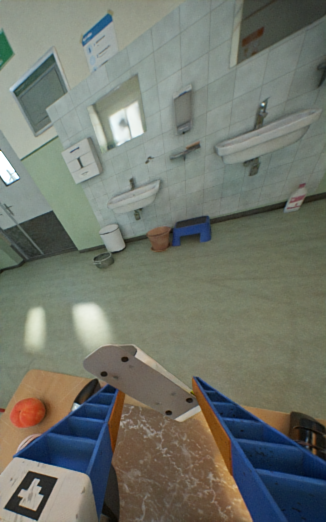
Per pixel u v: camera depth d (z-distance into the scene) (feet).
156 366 0.556
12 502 0.197
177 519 0.878
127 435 1.203
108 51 3.798
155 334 3.947
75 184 6.304
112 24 3.520
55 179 6.304
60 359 4.457
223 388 2.769
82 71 4.105
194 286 4.553
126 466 1.091
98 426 0.324
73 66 4.071
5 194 8.269
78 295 6.322
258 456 0.251
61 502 0.194
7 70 4.339
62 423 0.331
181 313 4.095
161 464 1.040
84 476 0.221
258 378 2.697
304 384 2.459
